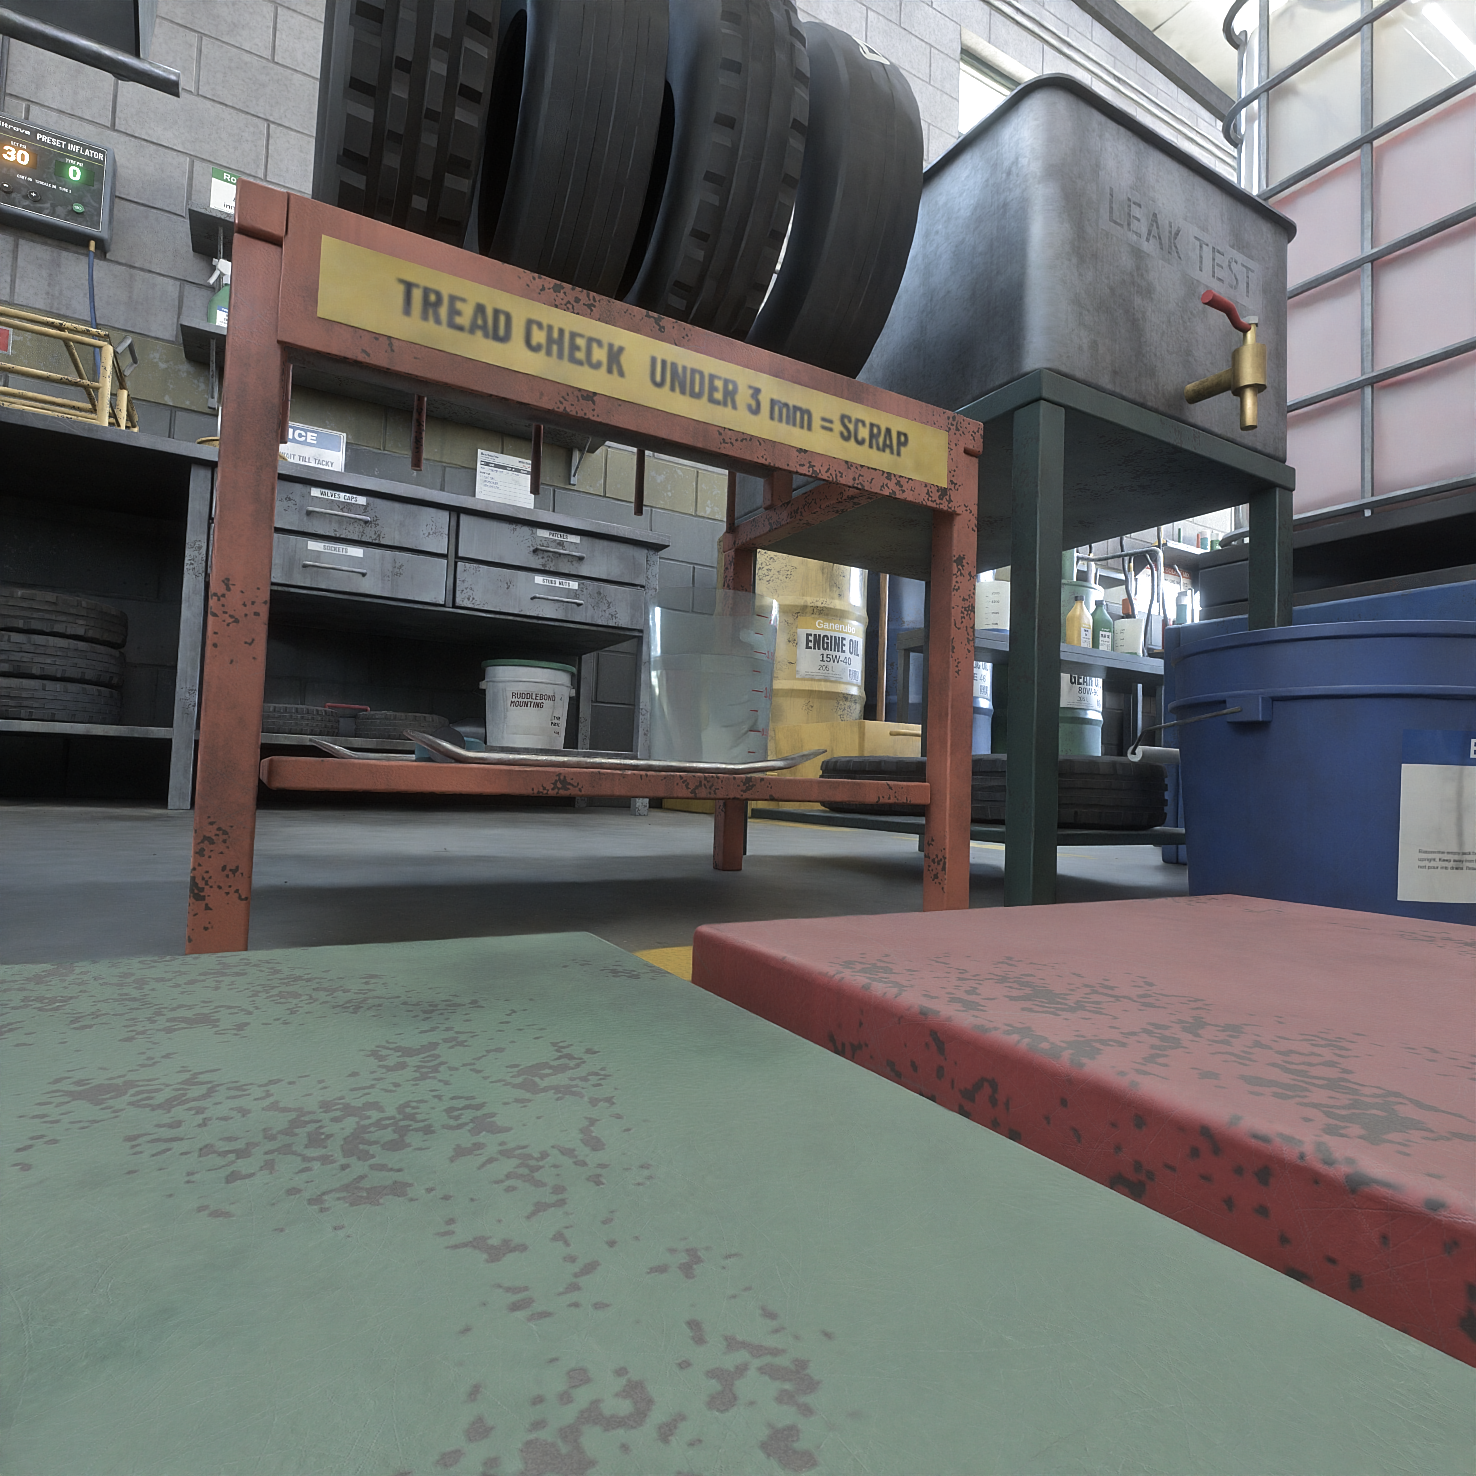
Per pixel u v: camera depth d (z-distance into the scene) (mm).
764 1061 212
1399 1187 160
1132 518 1181
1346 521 1304
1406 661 671
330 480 2184
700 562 3507
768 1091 191
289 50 2795
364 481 2224
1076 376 857
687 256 715
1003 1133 240
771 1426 92
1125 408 893
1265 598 1044
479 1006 252
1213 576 1481
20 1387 93
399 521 2295
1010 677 845
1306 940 428
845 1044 304
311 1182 142
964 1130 173
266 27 2764
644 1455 87
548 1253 123
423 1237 126
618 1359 101
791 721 2933
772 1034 235
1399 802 673
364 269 516
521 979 288
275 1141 157
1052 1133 226
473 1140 160
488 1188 142
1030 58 4585
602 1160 154
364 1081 188
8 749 2396
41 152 2397
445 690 2994
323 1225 129
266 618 491
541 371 569
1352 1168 167
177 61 2638
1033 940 400
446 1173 147
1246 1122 186
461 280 545
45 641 2005
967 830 759
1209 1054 231
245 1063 197
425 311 533
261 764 771
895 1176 152
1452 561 1401
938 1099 262
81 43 993
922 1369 101
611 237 685
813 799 695
